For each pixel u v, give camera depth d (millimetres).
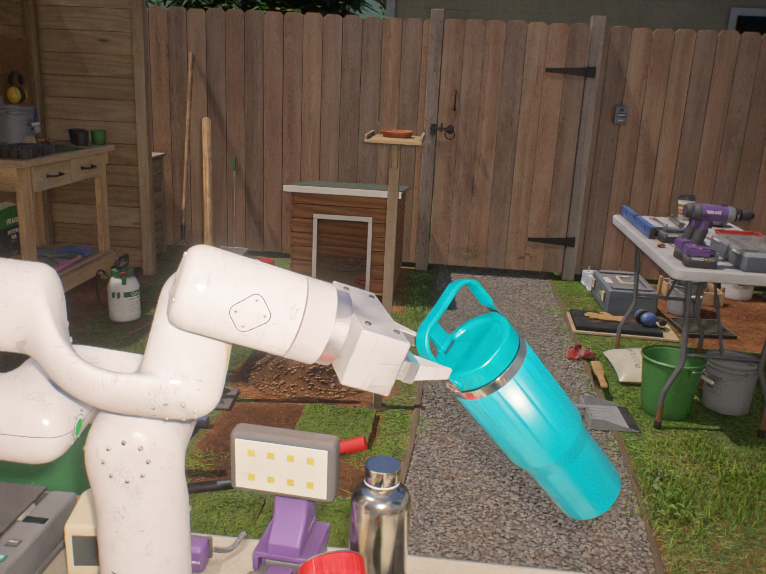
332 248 5491
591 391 3498
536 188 5271
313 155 5463
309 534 942
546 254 5392
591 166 5290
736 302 5108
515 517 2455
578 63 5015
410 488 2597
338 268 5146
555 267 5411
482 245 5420
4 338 645
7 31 4474
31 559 924
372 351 616
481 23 5007
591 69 5014
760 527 2460
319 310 627
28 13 4623
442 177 5314
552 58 5023
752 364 3365
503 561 2226
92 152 4489
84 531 905
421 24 5141
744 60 5002
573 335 4244
